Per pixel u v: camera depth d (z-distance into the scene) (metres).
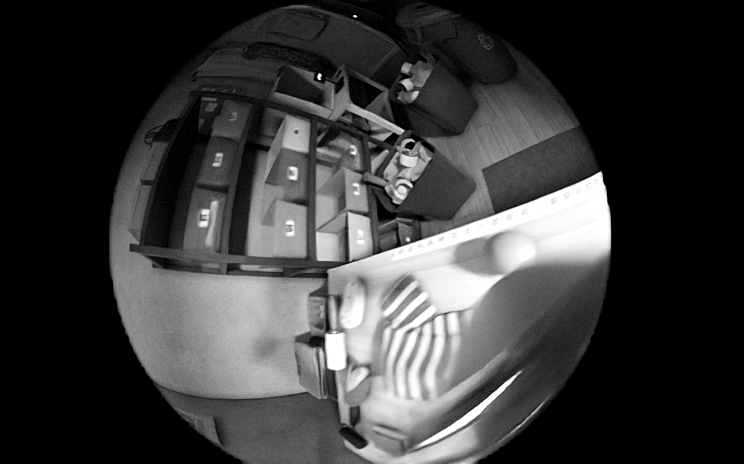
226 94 0.782
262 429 0.574
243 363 0.932
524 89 0.778
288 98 1.059
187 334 0.794
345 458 0.434
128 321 0.507
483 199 1.116
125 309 0.517
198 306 0.881
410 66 0.950
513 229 0.257
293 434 0.582
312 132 1.052
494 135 1.038
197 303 0.882
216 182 0.731
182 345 0.752
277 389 0.986
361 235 1.093
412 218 1.388
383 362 0.375
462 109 1.082
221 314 0.947
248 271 1.057
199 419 0.423
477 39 0.591
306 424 0.684
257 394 0.908
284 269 1.174
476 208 1.153
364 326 0.514
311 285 1.304
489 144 1.072
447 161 0.916
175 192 0.850
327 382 0.788
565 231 0.188
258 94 1.386
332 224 1.248
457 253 0.334
